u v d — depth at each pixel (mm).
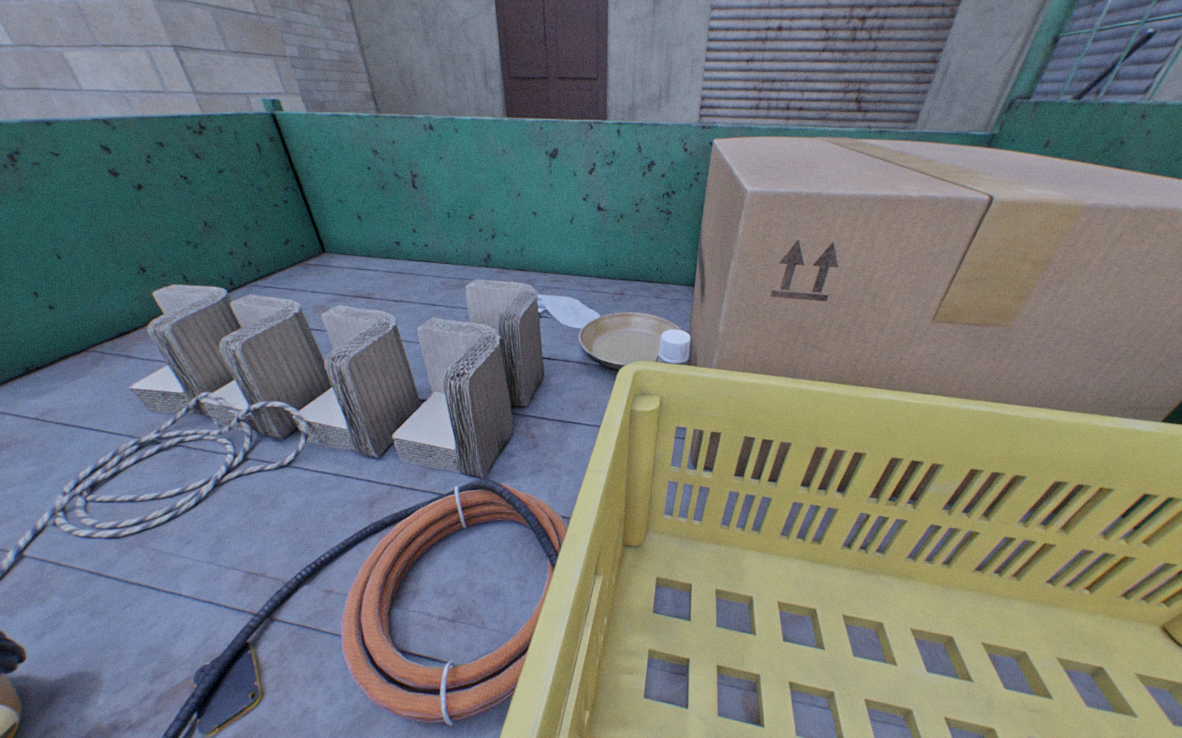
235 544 329
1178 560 244
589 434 442
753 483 279
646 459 264
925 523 267
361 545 330
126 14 879
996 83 3576
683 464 281
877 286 278
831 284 282
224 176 701
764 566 308
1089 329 271
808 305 294
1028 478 234
